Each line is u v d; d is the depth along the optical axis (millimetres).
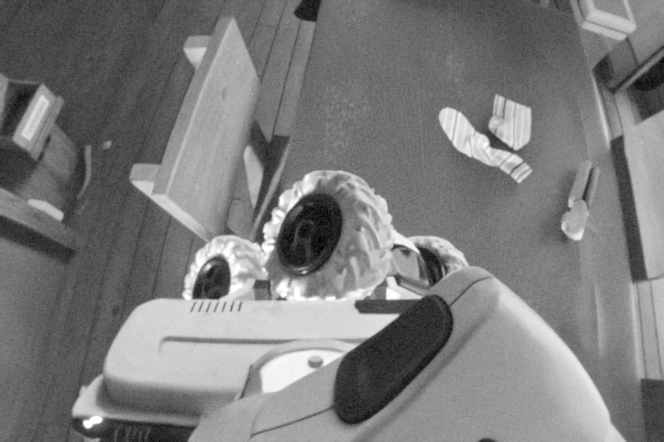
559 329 624
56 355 1151
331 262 217
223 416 92
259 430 78
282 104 1615
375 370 79
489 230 673
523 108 780
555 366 73
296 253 282
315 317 181
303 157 673
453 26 848
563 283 656
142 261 1316
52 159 1236
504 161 720
